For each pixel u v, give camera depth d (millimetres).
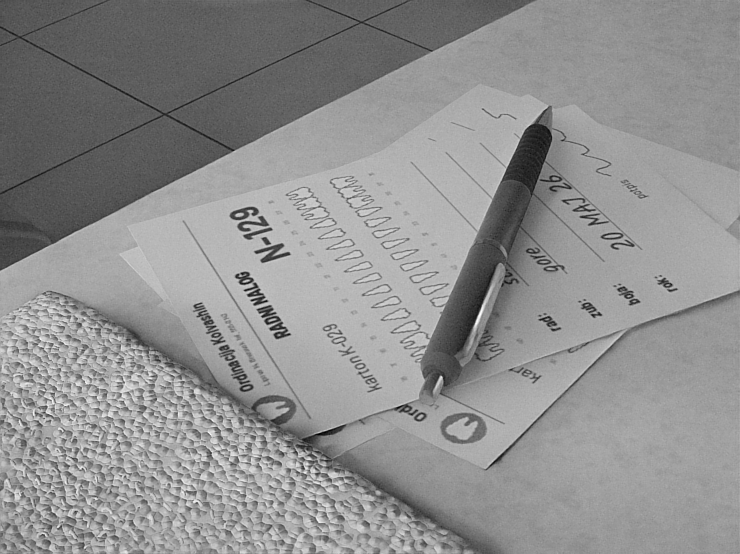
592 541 294
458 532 298
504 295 362
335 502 292
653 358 342
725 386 332
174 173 2120
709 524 296
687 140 425
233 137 2199
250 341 351
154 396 322
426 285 367
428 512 304
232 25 2527
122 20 2569
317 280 370
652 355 343
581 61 469
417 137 430
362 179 410
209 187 414
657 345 346
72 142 2211
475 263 356
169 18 2565
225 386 337
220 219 396
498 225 369
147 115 2270
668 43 478
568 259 373
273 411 329
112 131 2233
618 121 436
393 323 354
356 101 453
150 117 2264
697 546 291
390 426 326
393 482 312
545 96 451
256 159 426
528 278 367
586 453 316
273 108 2269
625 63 467
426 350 331
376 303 361
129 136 2217
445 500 306
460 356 328
